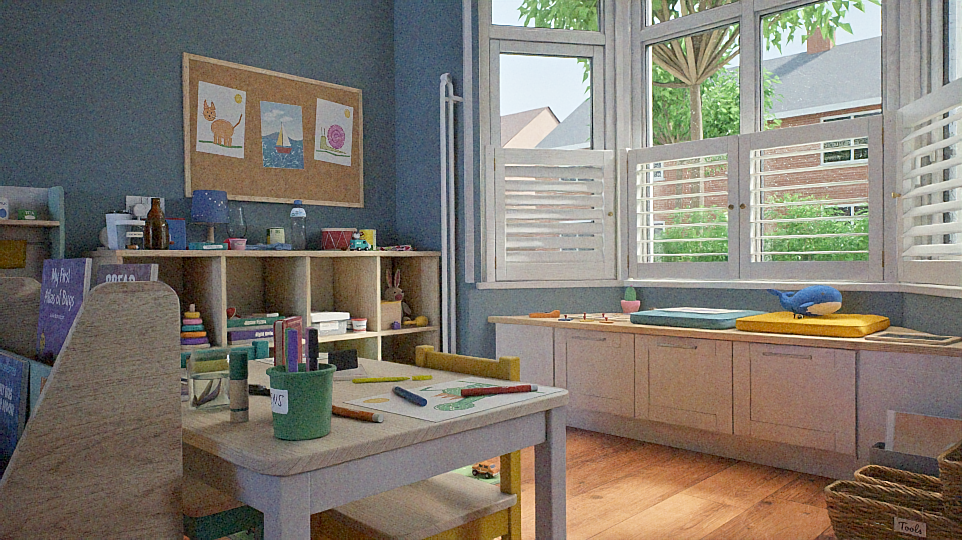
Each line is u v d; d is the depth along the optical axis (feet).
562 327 9.613
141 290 2.536
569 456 8.254
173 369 2.619
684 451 8.416
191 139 9.398
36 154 8.125
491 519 4.059
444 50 11.098
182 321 9.268
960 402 6.440
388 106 11.898
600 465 7.878
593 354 9.367
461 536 3.893
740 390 7.915
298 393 2.746
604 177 10.879
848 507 5.574
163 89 9.174
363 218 11.521
